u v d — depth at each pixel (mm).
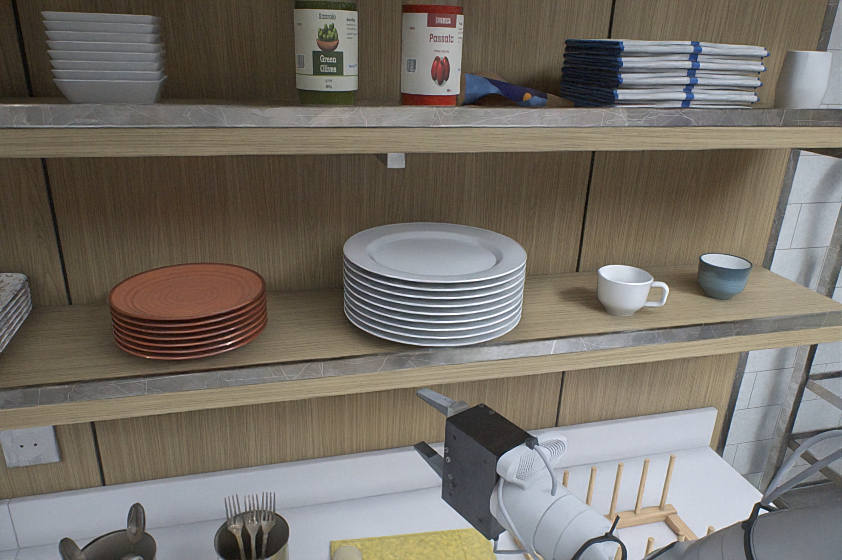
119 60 715
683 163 1196
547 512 626
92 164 938
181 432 1137
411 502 1266
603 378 1342
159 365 832
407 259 947
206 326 833
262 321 902
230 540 1031
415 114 721
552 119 766
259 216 1029
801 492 1531
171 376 764
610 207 1191
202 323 803
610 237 1216
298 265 1077
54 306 993
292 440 1202
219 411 1141
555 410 1340
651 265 1265
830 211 1331
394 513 1236
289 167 1013
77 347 871
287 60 953
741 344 983
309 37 777
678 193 1218
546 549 617
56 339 890
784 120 851
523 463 631
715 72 887
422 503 1265
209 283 935
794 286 1187
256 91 958
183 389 773
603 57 877
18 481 1092
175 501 1166
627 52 847
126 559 881
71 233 966
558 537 607
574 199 1165
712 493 1322
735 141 844
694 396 1429
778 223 1305
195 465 1169
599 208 1186
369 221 1080
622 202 1194
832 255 1287
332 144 710
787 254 1345
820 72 979
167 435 1132
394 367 838
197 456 1163
